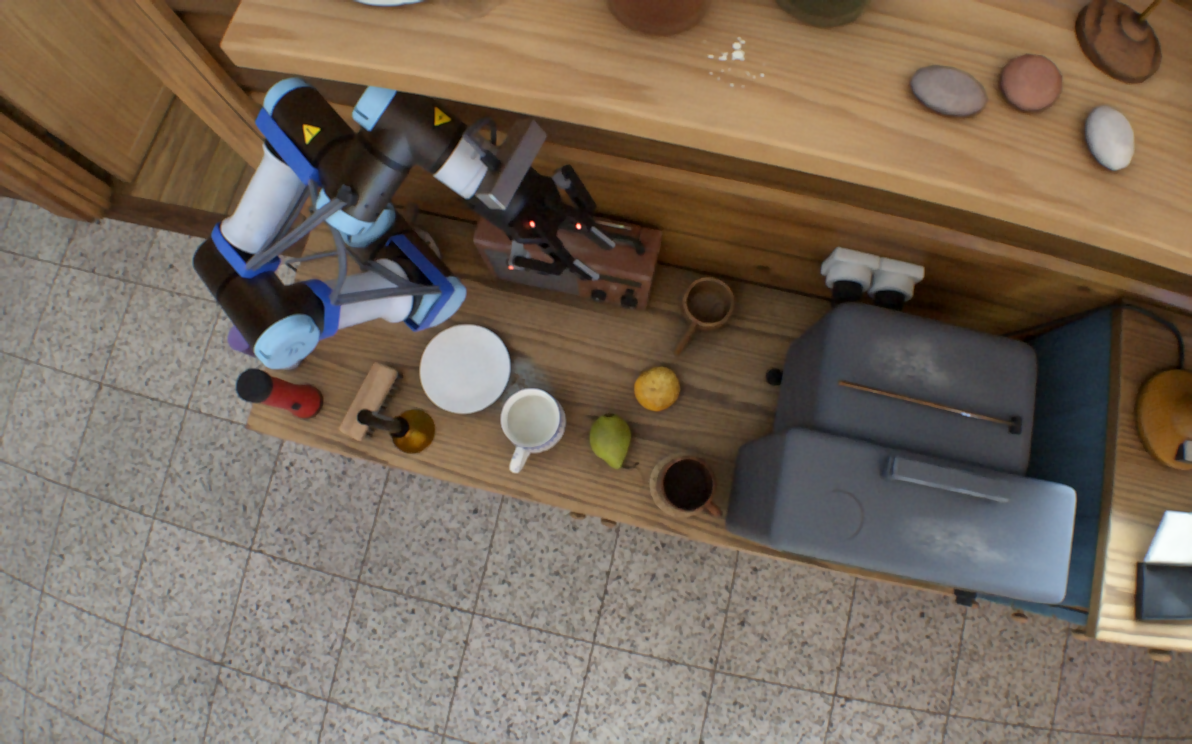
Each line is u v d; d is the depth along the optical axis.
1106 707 1.431
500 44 0.346
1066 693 1.442
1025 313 0.936
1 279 1.675
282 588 1.501
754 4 0.352
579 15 0.350
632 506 0.999
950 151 0.332
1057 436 0.889
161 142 1.765
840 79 0.341
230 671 1.455
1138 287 0.771
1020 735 1.423
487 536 1.530
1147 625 0.696
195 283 1.669
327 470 1.563
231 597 1.494
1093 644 1.467
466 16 0.350
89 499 1.541
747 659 1.470
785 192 0.787
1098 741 1.413
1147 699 1.431
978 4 0.355
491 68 0.342
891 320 0.770
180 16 0.672
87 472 1.556
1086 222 0.325
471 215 1.092
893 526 0.686
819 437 0.708
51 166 1.478
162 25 0.650
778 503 0.696
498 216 0.648
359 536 1.529
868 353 0.759
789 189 0.773
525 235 0.671
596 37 0.347
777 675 1.462
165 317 1.648
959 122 0.336
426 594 1.501
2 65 1.189
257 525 1.534
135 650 1.461
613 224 0.913
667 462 1.008
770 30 0.348
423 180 0.982
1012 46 0.348
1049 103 0.330
